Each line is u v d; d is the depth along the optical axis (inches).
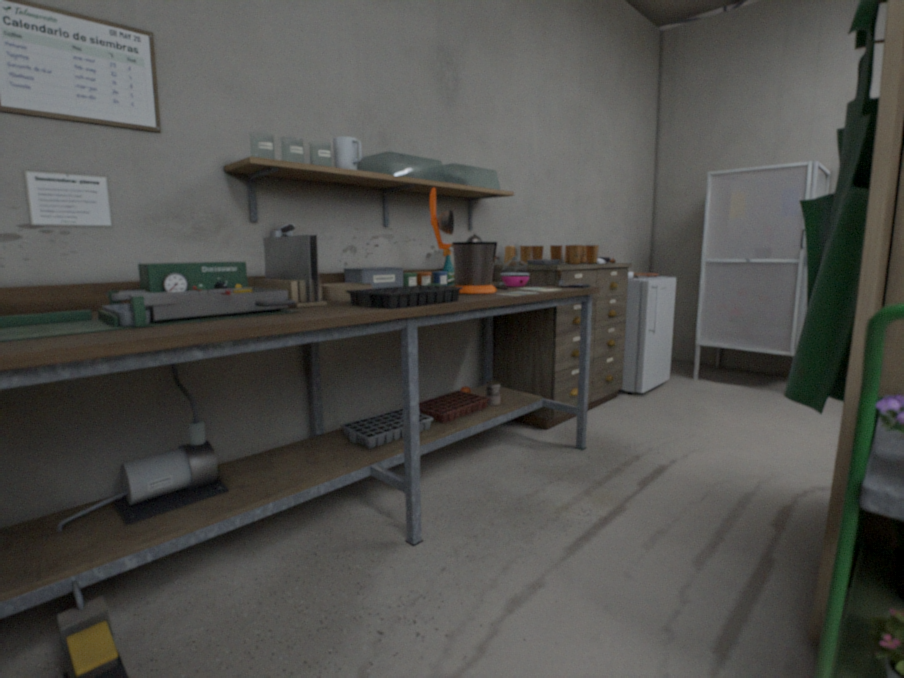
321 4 77.25
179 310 47.99
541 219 127.25
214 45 66.71
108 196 59.91
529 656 47.73
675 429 109.37
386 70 87.66
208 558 63.61
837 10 132.24
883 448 39.80
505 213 116.40
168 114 63.73
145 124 61.70
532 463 92.56
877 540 53.77
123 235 61.70
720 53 154.62
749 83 150.06
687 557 63.11
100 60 57.44
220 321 49.25
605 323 121.10
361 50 83.49
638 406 126.11
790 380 54.32
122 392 63.57
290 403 81.48
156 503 58.62
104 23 57.25
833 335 50.19
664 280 134.39
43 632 50.22
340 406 88.76
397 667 46.55
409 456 64.58
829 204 52.56
